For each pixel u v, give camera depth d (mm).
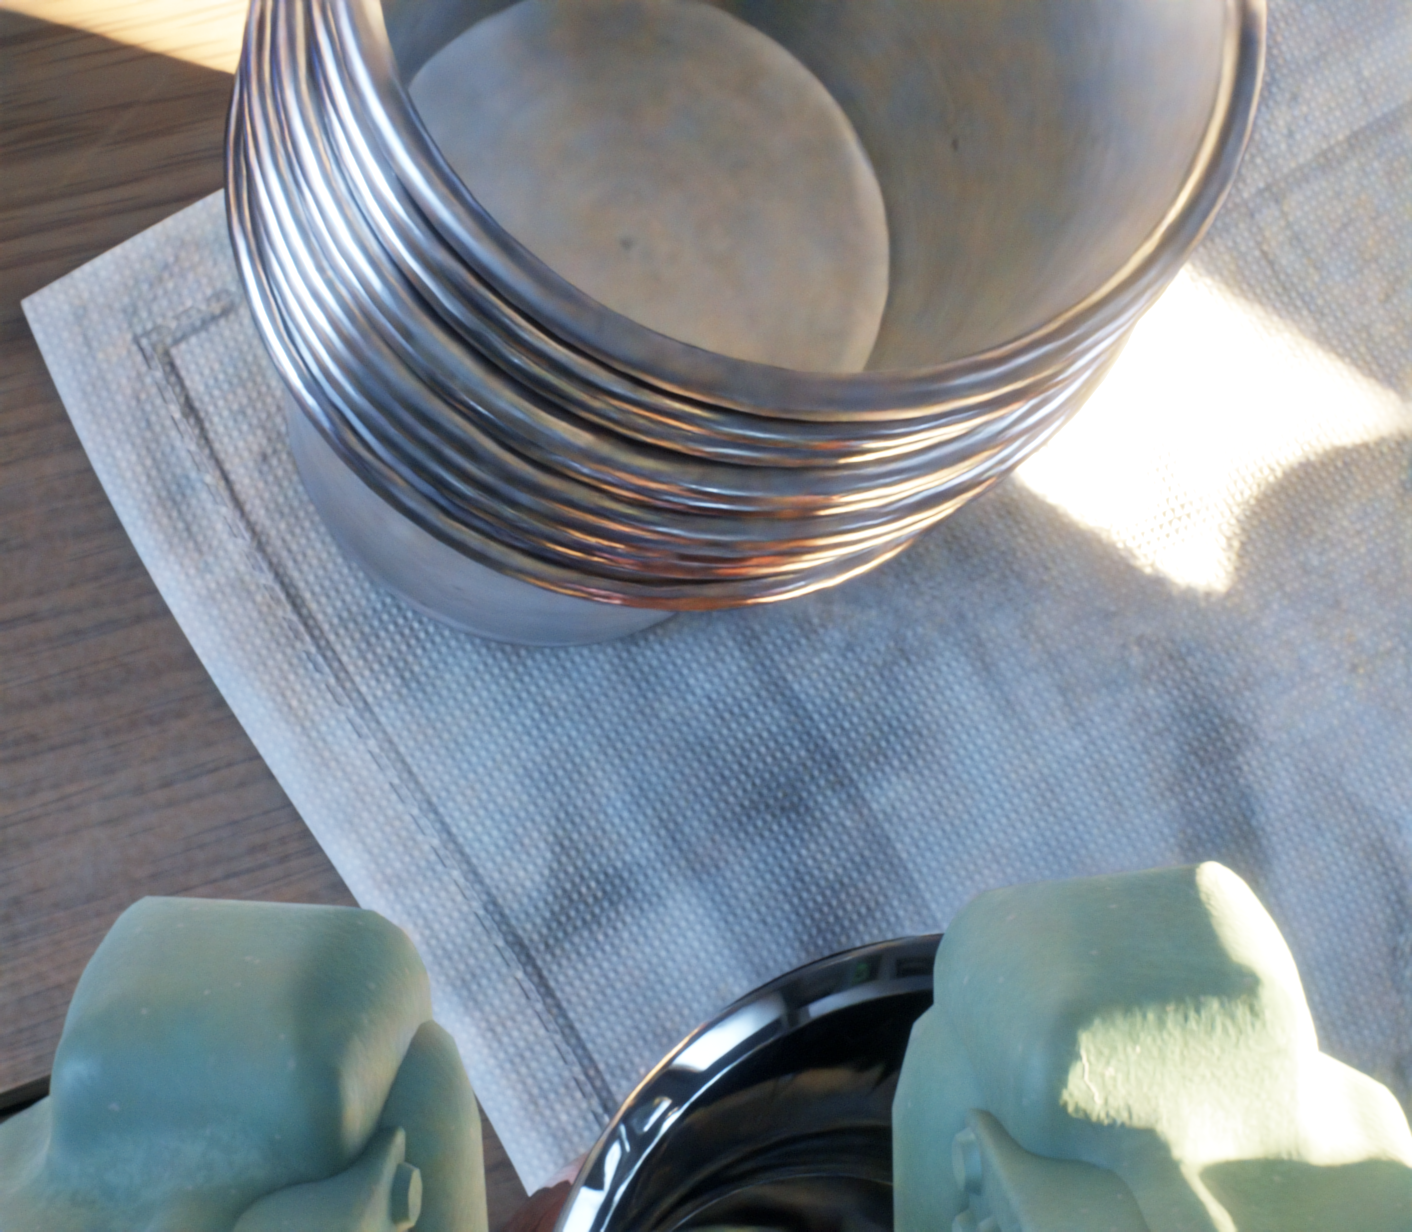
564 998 422
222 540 426
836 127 395
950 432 319
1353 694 456
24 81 436
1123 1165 162
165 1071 163
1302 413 464
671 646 437
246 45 338
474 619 421
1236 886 172
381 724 425
